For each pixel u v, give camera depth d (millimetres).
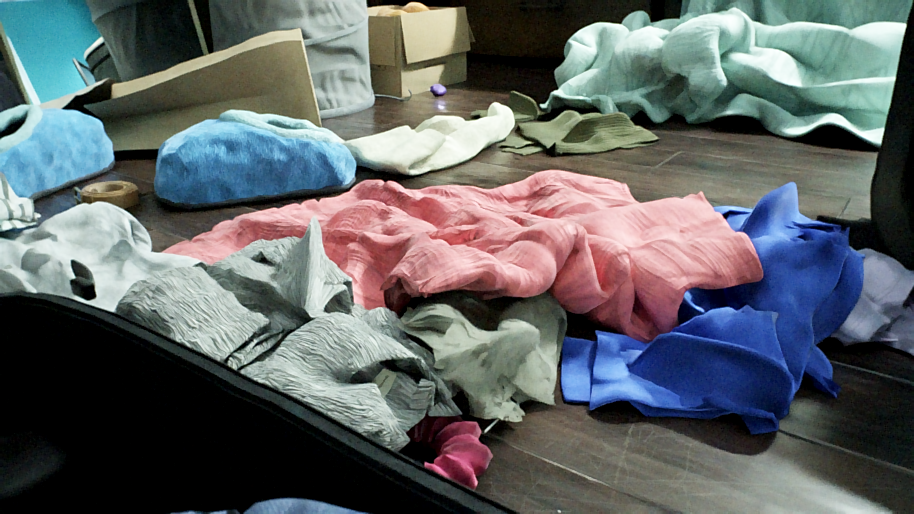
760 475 487
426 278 593
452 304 663
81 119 1163
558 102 1561
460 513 247
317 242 631
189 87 1284
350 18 1573
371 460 270
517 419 526
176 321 539
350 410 475
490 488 480
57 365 420
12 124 1138
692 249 632
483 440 527
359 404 477
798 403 564
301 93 1315
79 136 1144
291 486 317
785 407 518
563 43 2167
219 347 534
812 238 689
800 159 1218
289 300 572
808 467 494
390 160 1135
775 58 1395
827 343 649
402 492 263
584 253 627
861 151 1259
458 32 1943
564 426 541
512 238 694
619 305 630
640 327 640
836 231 724
